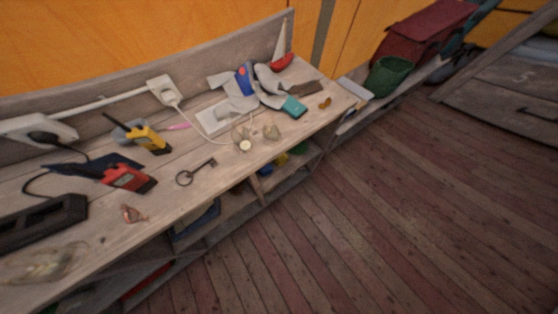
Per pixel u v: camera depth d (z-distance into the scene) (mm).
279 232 1197
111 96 525
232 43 609
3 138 492
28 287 401
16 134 460
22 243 420
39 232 415
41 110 480
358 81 1273
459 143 1491
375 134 1572
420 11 1151
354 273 1073
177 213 453
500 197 1278
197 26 599
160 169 519
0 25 439
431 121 1613
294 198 1311
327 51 1116
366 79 1164
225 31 659
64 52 496
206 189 483
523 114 1405
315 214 1247
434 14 1136
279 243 1164
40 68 499
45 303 392
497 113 1479
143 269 727
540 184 1317
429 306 1009
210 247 1100
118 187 410
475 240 1156
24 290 399
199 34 617
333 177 1383
